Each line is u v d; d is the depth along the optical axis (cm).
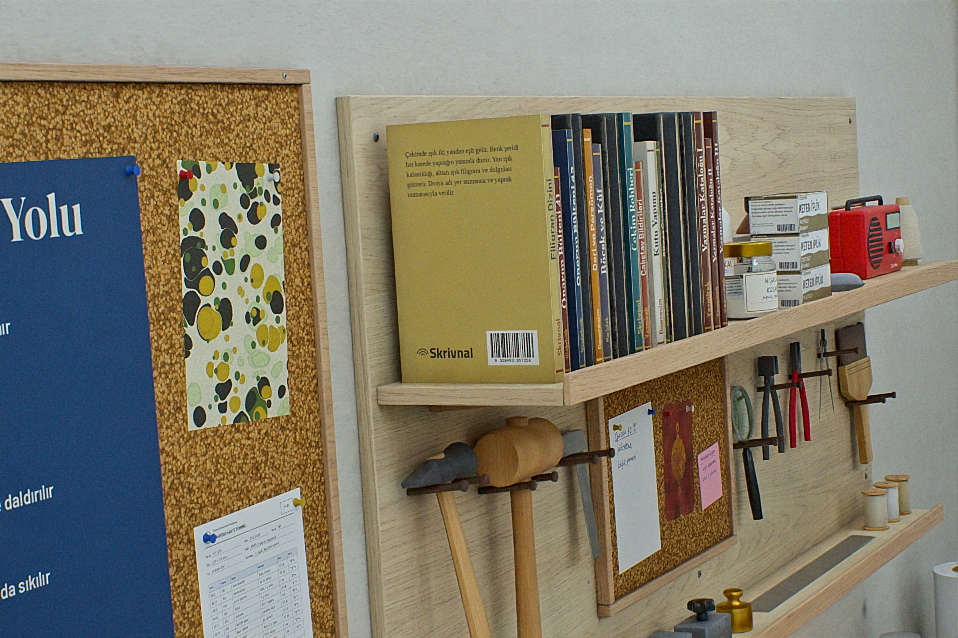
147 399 153.3
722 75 270.5
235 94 164.6
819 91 308.7
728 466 261.4
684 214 205.5
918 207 359.7
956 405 382.4
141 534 152.4
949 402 377.7
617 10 238.7
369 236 182.5
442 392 179.7
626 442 231.9
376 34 187.6
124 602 150.4
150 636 153.2
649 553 237.6
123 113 151.2
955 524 380.5
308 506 173.7
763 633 241.5
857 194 320.0
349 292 182.3
